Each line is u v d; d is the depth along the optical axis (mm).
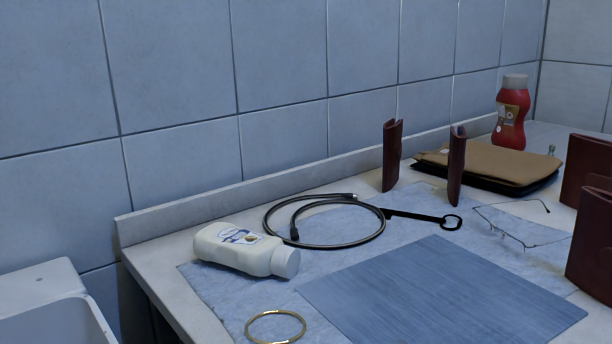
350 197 857
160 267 659
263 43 805
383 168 870
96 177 693
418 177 959
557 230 723
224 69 773
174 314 558
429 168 967
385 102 1028
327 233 740
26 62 599
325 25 875
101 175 697
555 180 922
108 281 747
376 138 1041
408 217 782
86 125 665
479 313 538
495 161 949
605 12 1220
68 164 664
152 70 702
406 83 1057
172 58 715
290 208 835
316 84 899
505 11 1216
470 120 1189
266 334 517
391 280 608
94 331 567
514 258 651
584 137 771
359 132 1004
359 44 938
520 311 538
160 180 756
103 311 755
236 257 620
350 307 557
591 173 748
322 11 862
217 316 550
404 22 999
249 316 548
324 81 909
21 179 631
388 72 1009
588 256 558
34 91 613
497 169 896
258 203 847
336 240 717
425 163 1004
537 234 713
